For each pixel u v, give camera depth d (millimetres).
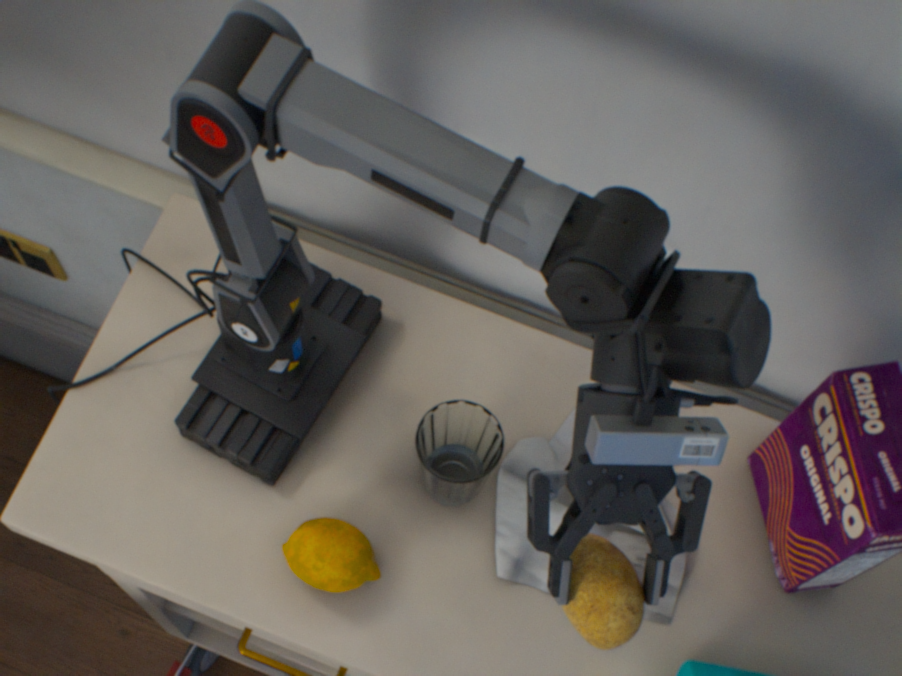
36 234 1530
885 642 1064
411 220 1111
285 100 644
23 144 1237
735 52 749
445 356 1132
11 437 2037
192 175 746
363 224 1156
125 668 1934
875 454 884
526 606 1067
